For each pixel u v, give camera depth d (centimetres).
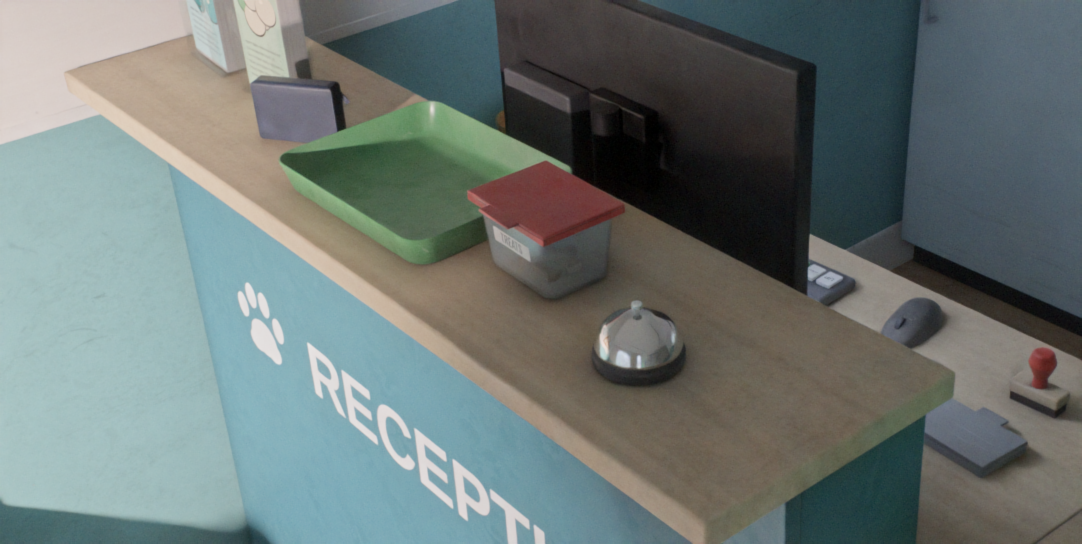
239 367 219.0
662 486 114.5
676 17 157.4
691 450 118.2
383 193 159.8
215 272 211.6
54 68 196.4
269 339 204.1
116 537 231.7
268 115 172.4
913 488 132.8
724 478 115.0
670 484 114.7
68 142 201.4
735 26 278.2
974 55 301.8
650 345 125.2
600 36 166.6
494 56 243.1
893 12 307.6
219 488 240.9
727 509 111.9
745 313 135.3
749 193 155.8
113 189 208.3
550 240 133.6
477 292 141.3
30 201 201.3
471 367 132.1
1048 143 295.5
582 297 139.4
